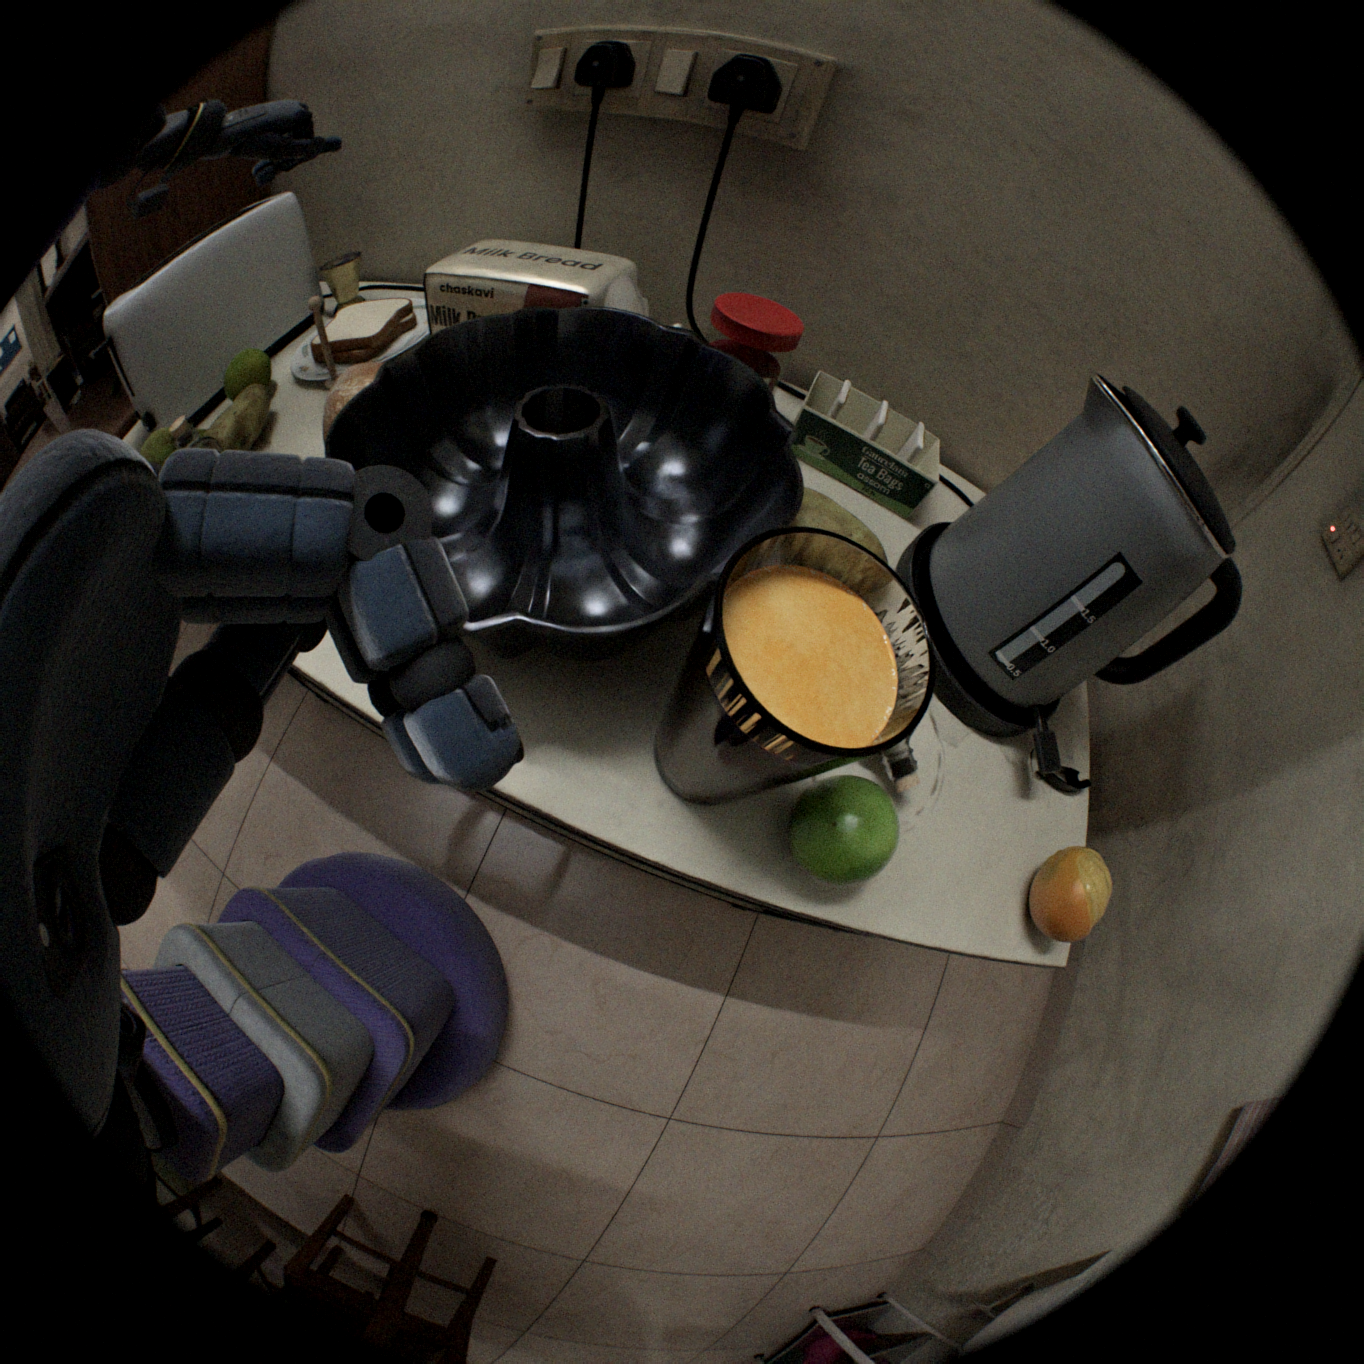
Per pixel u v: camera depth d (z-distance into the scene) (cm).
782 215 27.9
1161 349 18.8
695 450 31.7
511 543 25.9
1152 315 17.1
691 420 30.7
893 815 19.4
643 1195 59.9
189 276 15.7
